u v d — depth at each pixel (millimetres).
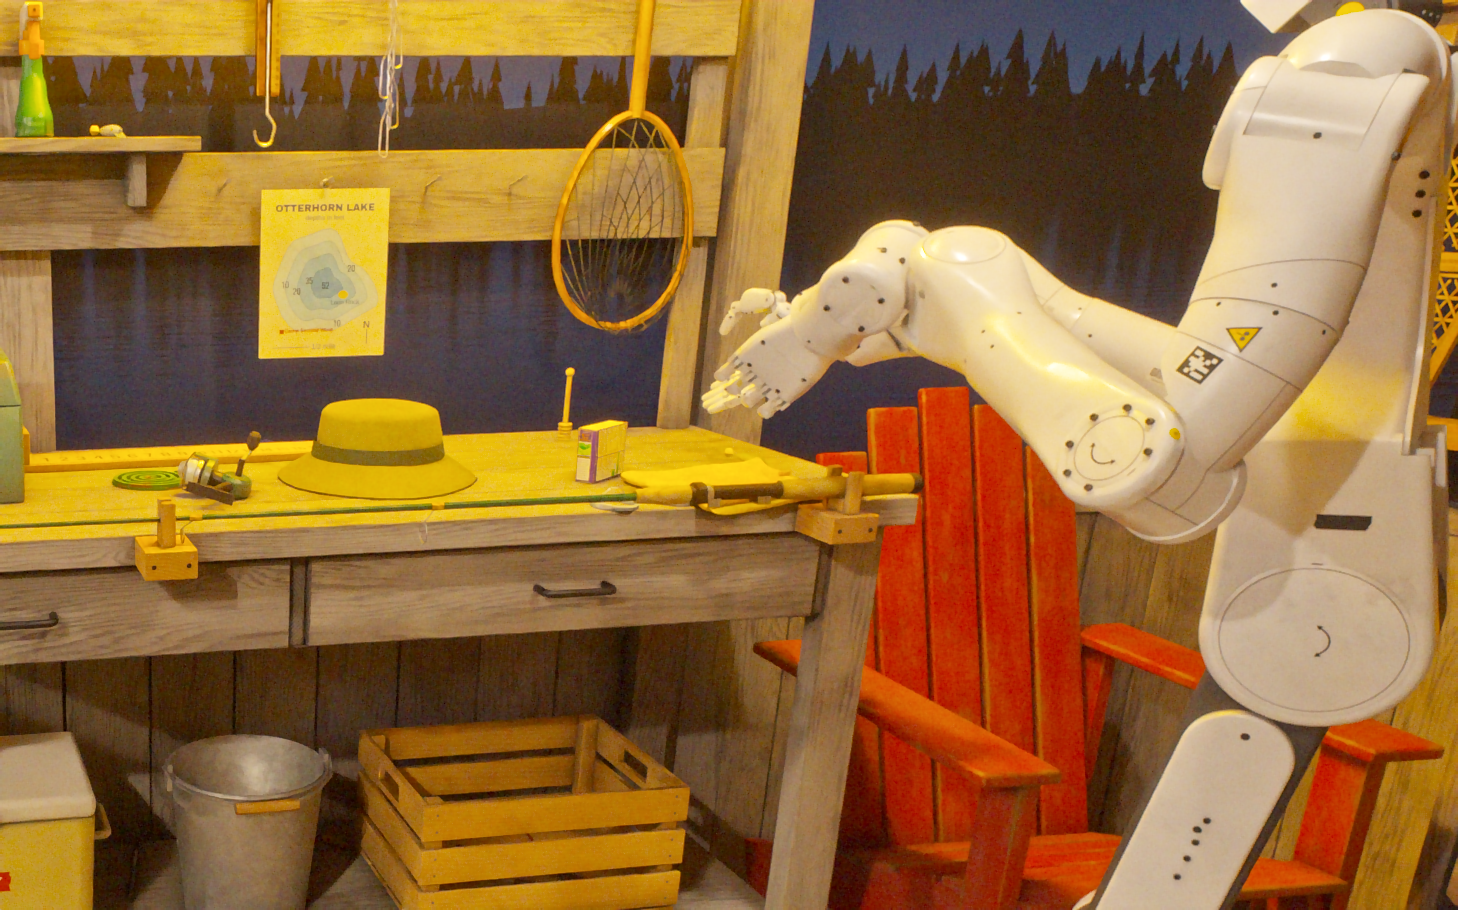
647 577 1816
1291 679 1227
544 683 2433
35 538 1659
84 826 1955
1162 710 2650
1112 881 1388
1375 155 981
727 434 2347
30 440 2172
